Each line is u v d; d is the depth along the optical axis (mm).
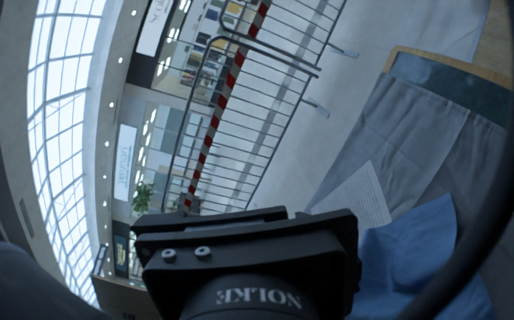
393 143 377
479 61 703
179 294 101
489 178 194
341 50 1871
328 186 527
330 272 99
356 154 467
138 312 3649
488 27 631
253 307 60
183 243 96
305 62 1879
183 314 66
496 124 195
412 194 312
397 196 340
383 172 384
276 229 95
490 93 206
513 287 114
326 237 87
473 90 235
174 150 2062
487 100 211
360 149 459
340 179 493
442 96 291
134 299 3338
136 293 3226
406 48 380
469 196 218
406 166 338
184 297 101
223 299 64
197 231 101
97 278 2911
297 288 75
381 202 369
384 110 416
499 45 584
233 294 66
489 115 207
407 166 336
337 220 94
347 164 486
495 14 576
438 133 289
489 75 207
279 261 77
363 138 458
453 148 259
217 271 78
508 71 551
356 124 486
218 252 88
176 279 99
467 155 234
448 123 274
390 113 399
